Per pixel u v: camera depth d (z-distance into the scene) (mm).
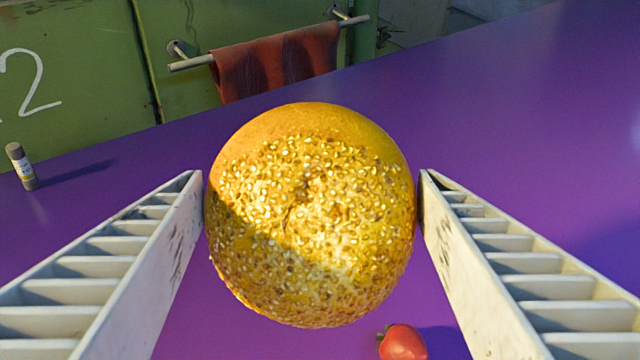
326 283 144
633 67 525
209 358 262
